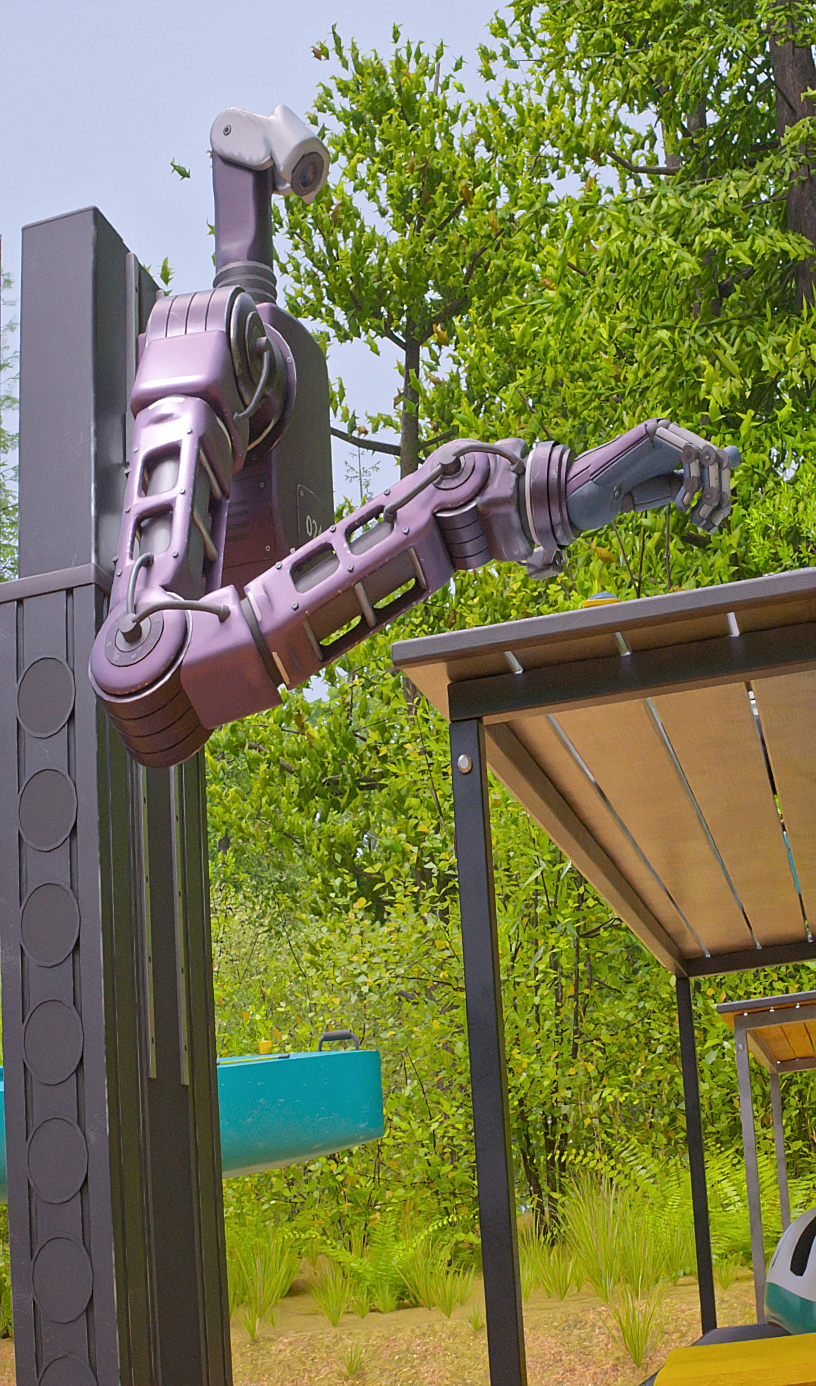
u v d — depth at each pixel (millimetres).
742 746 1424
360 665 13823
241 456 1490
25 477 1605
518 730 1316
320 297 14646
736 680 1157
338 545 1296
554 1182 10094
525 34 17855
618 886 1824
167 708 1285
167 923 1630
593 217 11894
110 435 1631
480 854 1160
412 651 1141
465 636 1135
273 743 14568
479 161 15164
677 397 12075
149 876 1601
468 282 14748
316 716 38770
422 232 14431
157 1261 1513
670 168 14356
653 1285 7058
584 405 12609
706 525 1255
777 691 1287
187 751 1313
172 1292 1535
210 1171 1661
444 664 1154
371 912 15953
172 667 1276
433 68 15268
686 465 1235
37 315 1637
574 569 16284
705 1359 1176
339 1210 9900
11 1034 1489
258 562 1581
